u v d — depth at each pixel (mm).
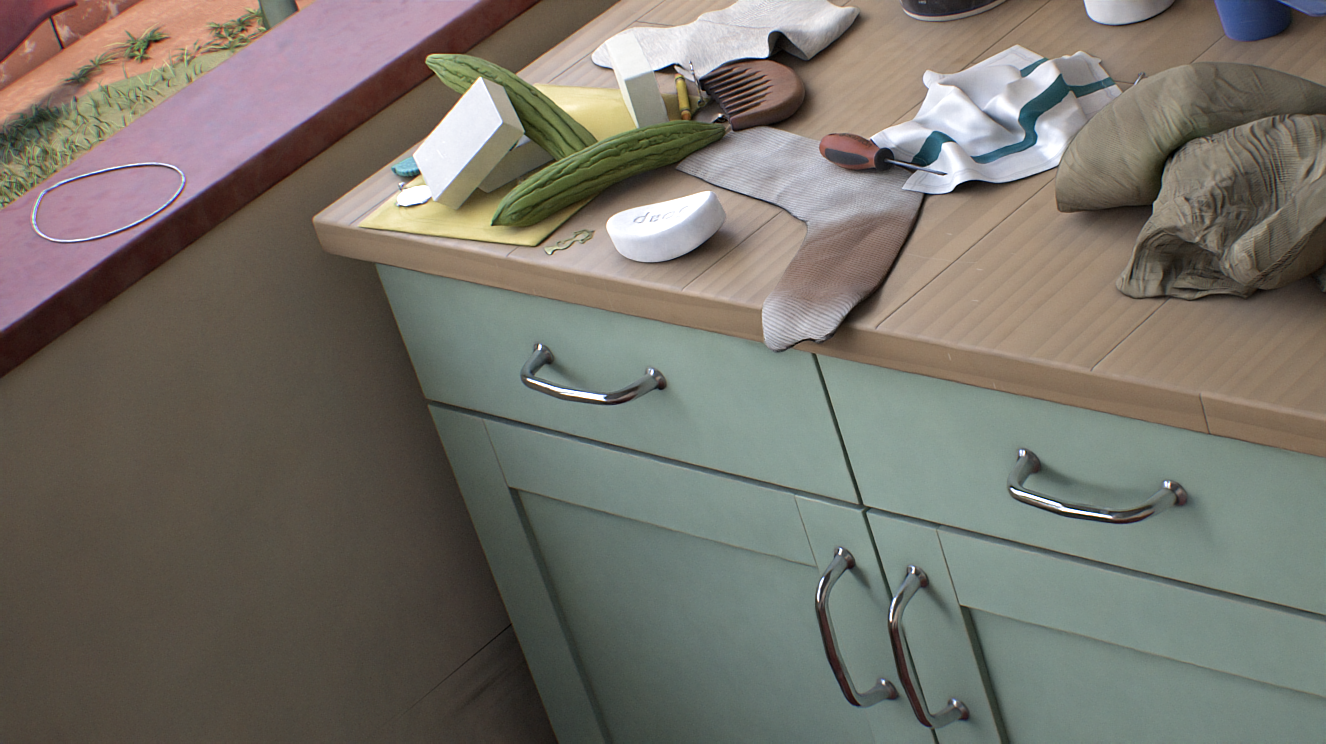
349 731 2992
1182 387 2213
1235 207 2278
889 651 2655
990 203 2503
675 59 2845
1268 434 2180
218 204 2790
